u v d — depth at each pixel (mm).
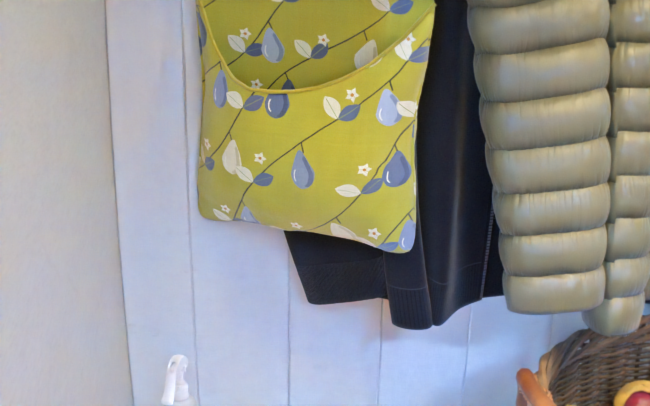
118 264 1003
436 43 890
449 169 917
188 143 980
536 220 839
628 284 895
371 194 883
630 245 881
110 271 923
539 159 825
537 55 810
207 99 929
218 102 903
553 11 795
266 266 1046
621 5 819
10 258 465
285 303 1066
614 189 872
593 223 839
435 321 975
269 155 882
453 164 916
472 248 1017
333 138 856
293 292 1062
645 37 815
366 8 854
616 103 847
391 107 853
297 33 897
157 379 1083
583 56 796
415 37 835
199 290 1046
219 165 917
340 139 856
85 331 727
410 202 908
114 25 922
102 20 897
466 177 973
